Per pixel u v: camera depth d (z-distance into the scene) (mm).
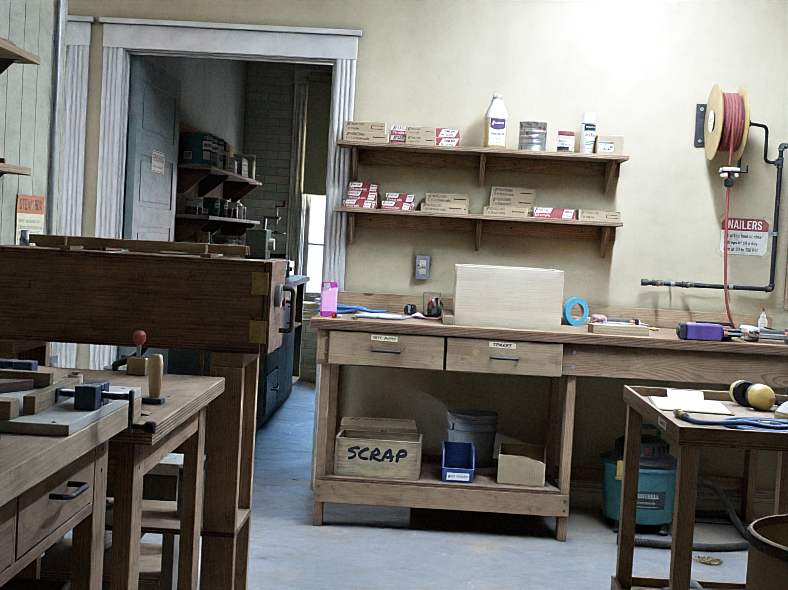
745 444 3046
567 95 5720
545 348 5018
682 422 3340
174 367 7270
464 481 5117
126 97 5809
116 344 3263
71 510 2074
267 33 5728
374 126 5612
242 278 3245
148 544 4073
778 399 3883
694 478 3066
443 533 5122
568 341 5005
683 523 3072
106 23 5749
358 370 5810
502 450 5442
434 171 5755
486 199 5754
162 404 2656
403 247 5776
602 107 5718
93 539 2230
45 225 4019
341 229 5768
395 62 5737
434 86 5737
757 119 5699
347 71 5728
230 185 8937
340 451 5130
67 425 1862
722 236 5726
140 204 6093
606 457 5352
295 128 10029
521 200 5659
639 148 5722
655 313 5707
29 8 3738
